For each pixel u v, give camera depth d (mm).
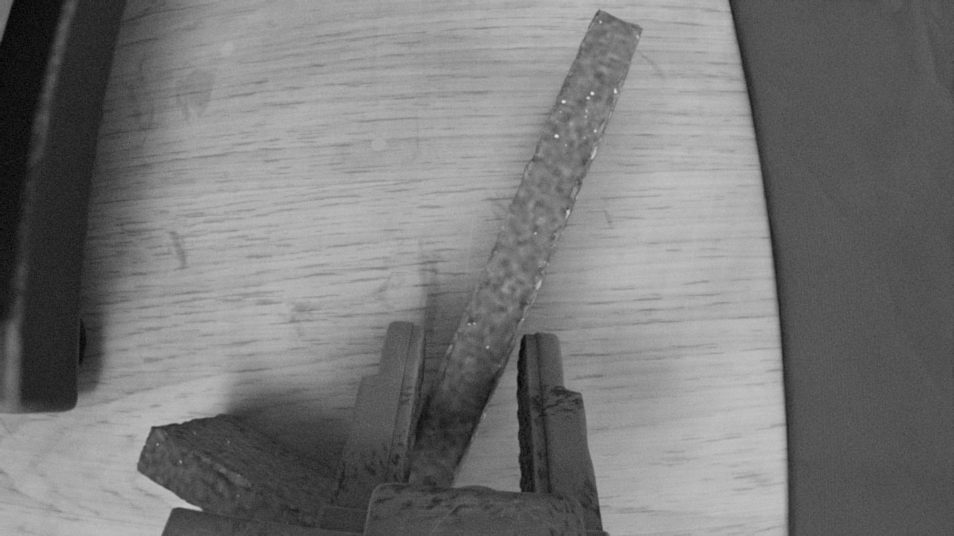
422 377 179
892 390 211
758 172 235
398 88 249
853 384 213
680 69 245
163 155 250
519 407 171
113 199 248
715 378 221
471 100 246
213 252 240
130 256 242
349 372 229
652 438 219
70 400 211
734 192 234
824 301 220
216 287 237
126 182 249
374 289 234
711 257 230
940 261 219
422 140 244
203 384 230
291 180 244
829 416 212
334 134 247
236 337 233
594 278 231
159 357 233
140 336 235
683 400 220
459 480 219
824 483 208
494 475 219
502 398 224
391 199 240
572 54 248
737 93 242
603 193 236
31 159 195
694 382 221
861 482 206
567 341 227
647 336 226
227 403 229
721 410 219
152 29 263
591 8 252
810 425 213
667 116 241
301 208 242
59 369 206
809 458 210
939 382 210
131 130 253
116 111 256
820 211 227
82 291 241
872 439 208
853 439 209
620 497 215
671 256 231
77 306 220
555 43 249
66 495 224
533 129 243
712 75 244
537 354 170
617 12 251
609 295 229
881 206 225
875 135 231
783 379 220
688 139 239
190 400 230
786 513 210
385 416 144
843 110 234
